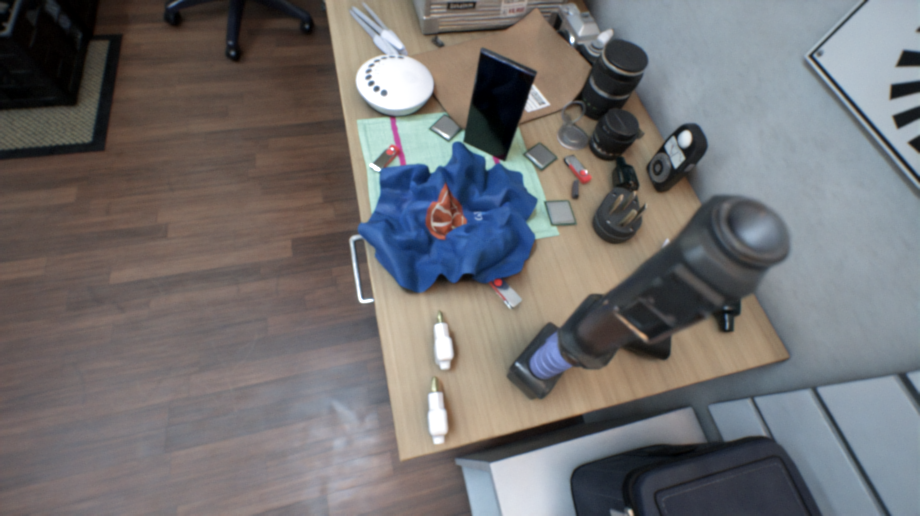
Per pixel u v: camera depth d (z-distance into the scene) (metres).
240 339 1.236
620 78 0.612
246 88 1.687
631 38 0.743
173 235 1.360
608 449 0.689
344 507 1.076
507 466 0.659
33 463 1.039
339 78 0.674
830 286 0.485
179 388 1.156
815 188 0.484
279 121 1.629
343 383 1.214
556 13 0.774
